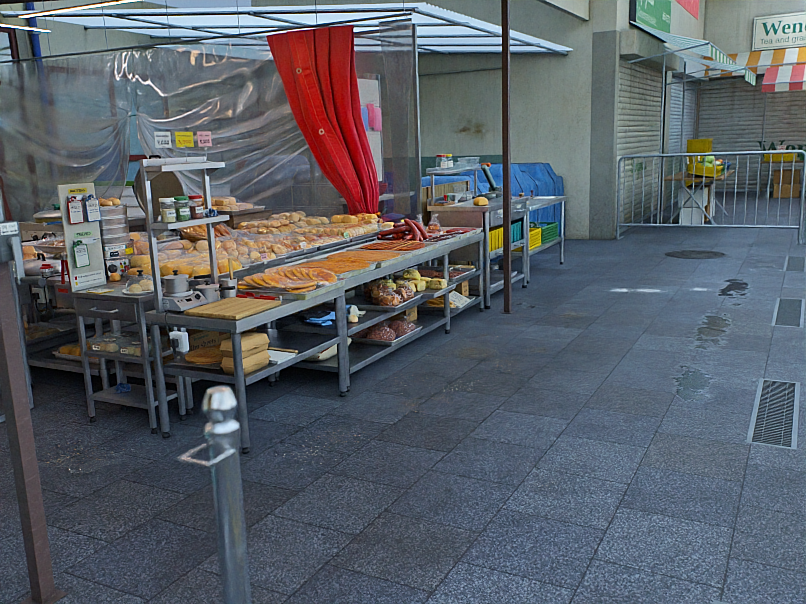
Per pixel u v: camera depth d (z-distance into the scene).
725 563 2.477
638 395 4.064
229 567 1.394
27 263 4.422
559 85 9.885
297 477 3.219
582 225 10.114
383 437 3.616
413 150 11.055
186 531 2.807
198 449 1.354
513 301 6.490
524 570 2.471
